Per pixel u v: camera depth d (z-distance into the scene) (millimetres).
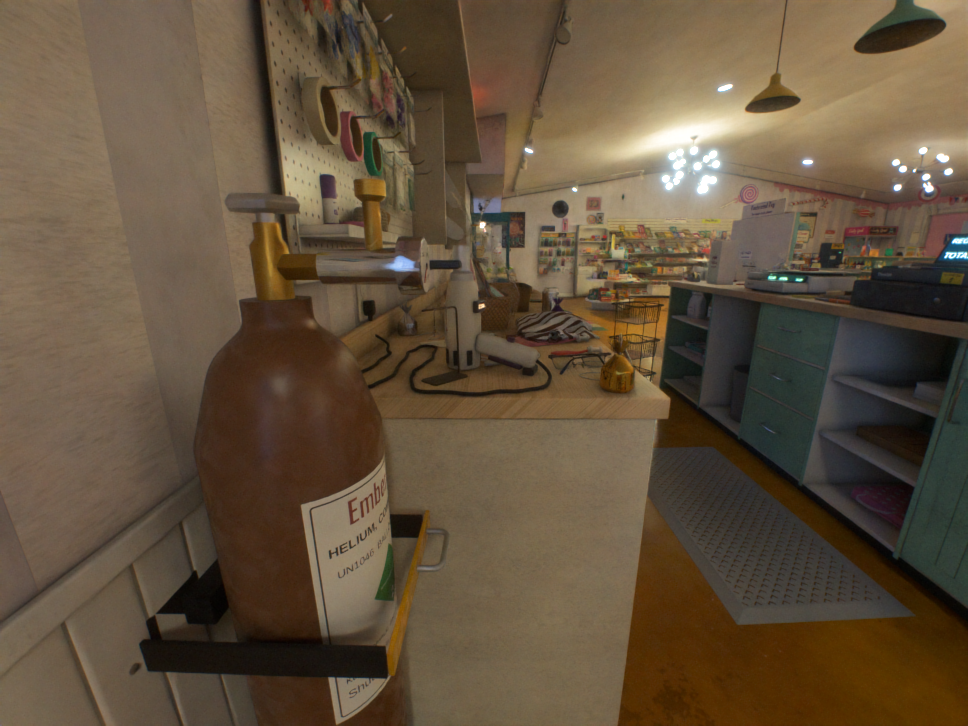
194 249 458
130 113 372
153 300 402
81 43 324
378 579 439
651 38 3096
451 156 2493
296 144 651
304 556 370
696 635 1202
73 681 312
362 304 1030
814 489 1801
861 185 9490
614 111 4798
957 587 1200
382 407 691
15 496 281
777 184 10456
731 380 2762
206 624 468
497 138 4324
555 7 2491
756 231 3736
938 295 1263
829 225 10708
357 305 1009
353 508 391
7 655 264
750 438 2234
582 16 2641
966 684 1037
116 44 356
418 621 821
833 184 9802
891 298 1421
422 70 1327
